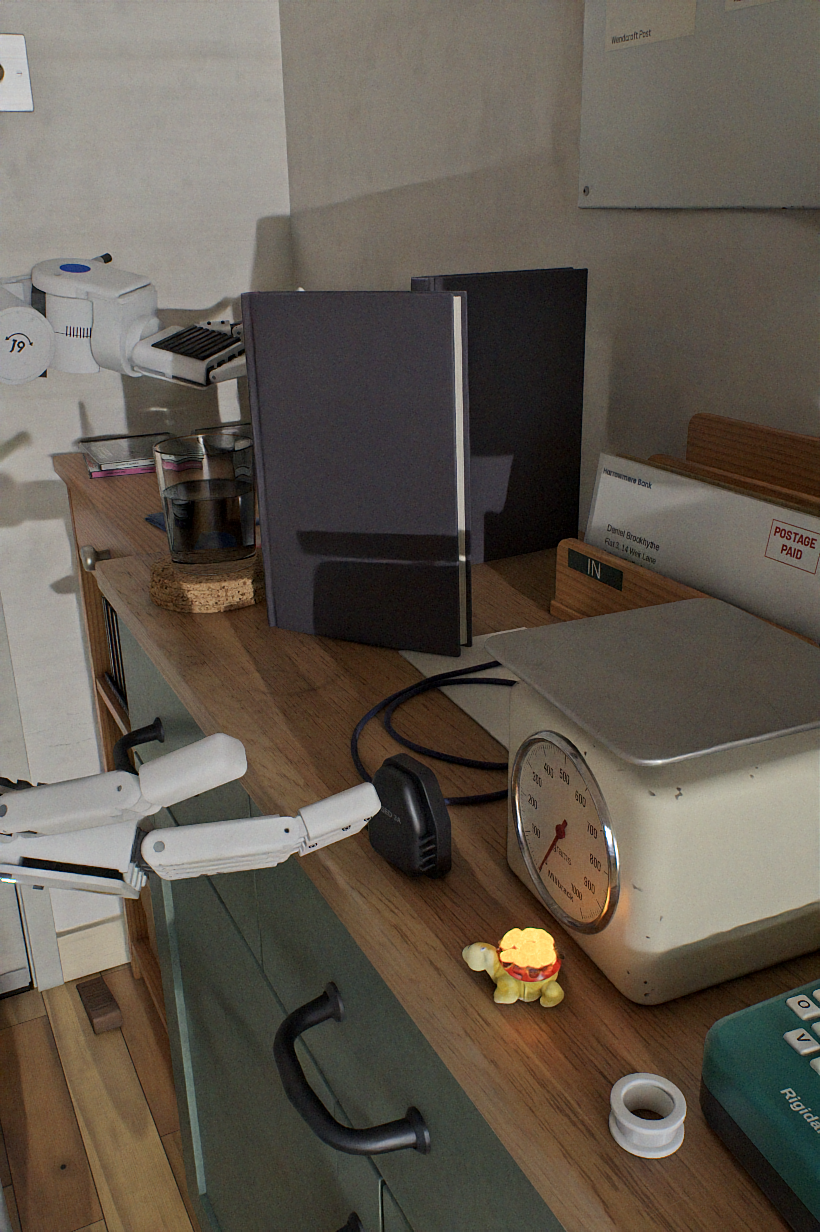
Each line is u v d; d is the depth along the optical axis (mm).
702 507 683
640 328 893
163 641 777
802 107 699
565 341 903
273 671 725
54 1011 1664
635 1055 397
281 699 684
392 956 457
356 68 1262
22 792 333
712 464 798
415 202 1194
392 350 679
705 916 410
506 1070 391
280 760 610
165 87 1397
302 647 762
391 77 1192
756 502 645
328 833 403
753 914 421
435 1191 493
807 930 437
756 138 737
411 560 722
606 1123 368
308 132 1415
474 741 626
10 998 1694
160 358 1045
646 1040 404
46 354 1064
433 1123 480
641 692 418
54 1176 1383
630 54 834
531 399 903
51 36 1322
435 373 672
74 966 1719
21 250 1381
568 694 418
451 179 1117
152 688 877
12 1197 1355
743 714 399
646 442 912
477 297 849
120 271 1091
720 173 772
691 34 773
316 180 1420
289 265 1542
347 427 712
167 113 1408
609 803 407
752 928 423
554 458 934
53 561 1521
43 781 1616
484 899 486
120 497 1235
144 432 1523
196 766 308
